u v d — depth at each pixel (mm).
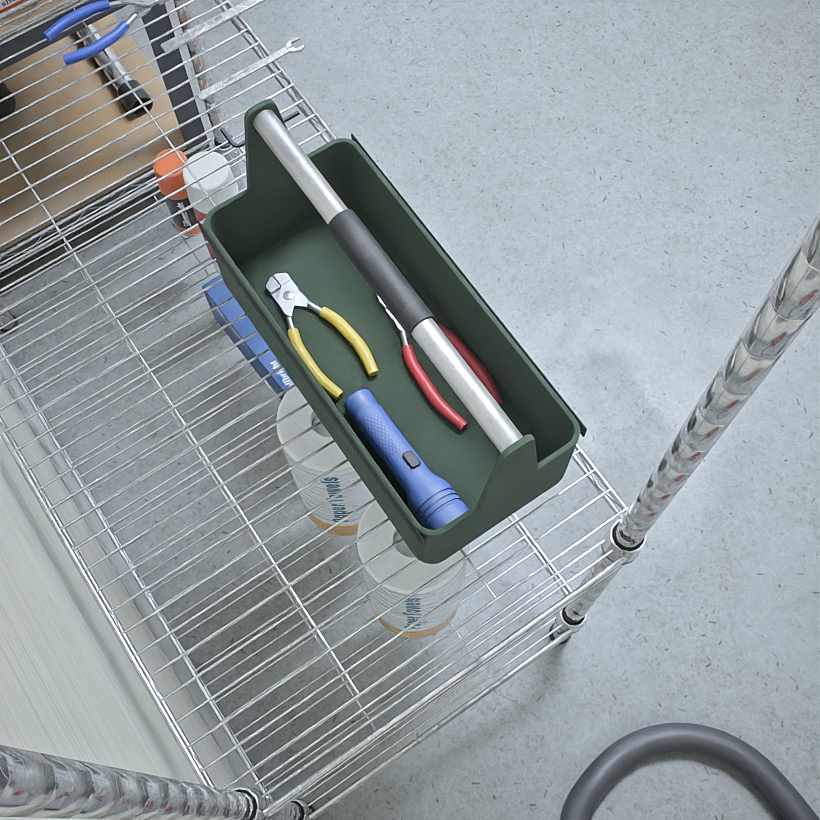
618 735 1446
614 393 1629
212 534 1554
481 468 1015
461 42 1875
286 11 1904
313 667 1483
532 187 1765
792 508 1560
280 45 1877
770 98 1824
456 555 1102
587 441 1601
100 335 1674
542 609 1510
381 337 1067
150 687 949
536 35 1879
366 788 1425
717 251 1717
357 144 1026
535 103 1826
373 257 863
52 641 822
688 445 736
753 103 1821
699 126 1805
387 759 1297
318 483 1188
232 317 1410
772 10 1893
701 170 1773
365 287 1087
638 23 1886
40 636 794
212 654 1491
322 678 1478
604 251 1719
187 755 928
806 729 1447
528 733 1448
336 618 1508
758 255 1714
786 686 1468
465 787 1424
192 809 675
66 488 1476
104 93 1696
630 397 1626
